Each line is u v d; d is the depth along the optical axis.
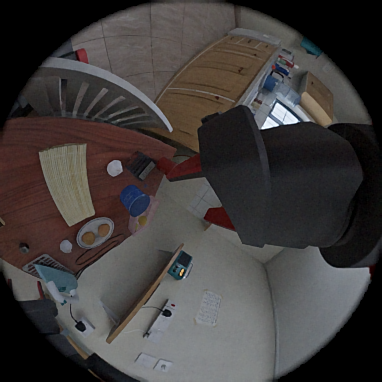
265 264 1.095
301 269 0.390
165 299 0.355
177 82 0.433
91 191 0.182
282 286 0.486
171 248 0.743
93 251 0.267
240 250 1.211
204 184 1.208
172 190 1.418
